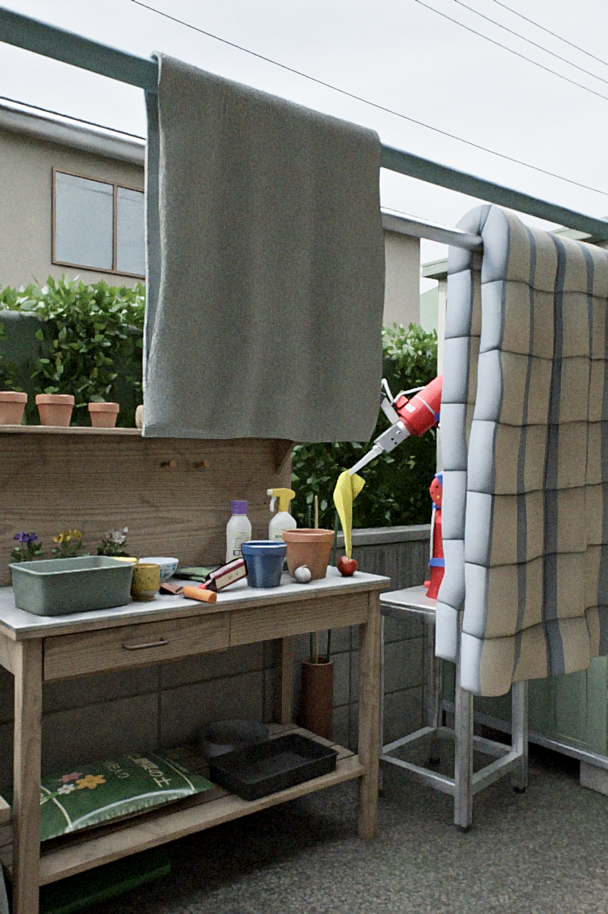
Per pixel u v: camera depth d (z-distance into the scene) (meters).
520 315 1.347
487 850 2.238
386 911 1.938
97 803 1.869
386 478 3.270
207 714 2.520
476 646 1.323
